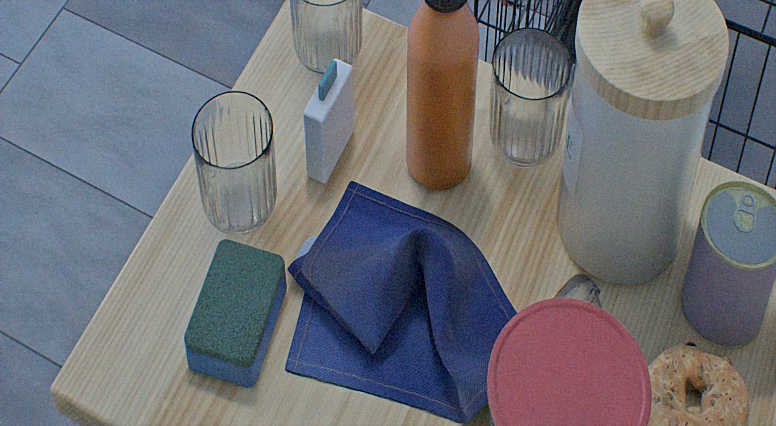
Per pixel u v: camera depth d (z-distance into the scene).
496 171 1.180
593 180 1.046
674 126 0.983
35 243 2.315
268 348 1.077
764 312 1.069
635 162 1.009
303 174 1.178
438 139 1.120
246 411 1.044
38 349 2.193
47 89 2.518
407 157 1.169
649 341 1.080
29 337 2.206
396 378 1.058
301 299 1.103
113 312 1.096
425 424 1.037
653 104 0.962
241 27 2.610
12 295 2.254
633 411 0.927
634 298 1.104
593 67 0.979
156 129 2.462
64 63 2.556
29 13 2.632
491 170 1.181
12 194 2.376
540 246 1.134
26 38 2.594
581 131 1.033
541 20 2.620
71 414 1.063
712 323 1.062
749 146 2.356
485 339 1.073
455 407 1.043
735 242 1.022
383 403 1.048
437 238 1.054
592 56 0.983
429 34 1.059
